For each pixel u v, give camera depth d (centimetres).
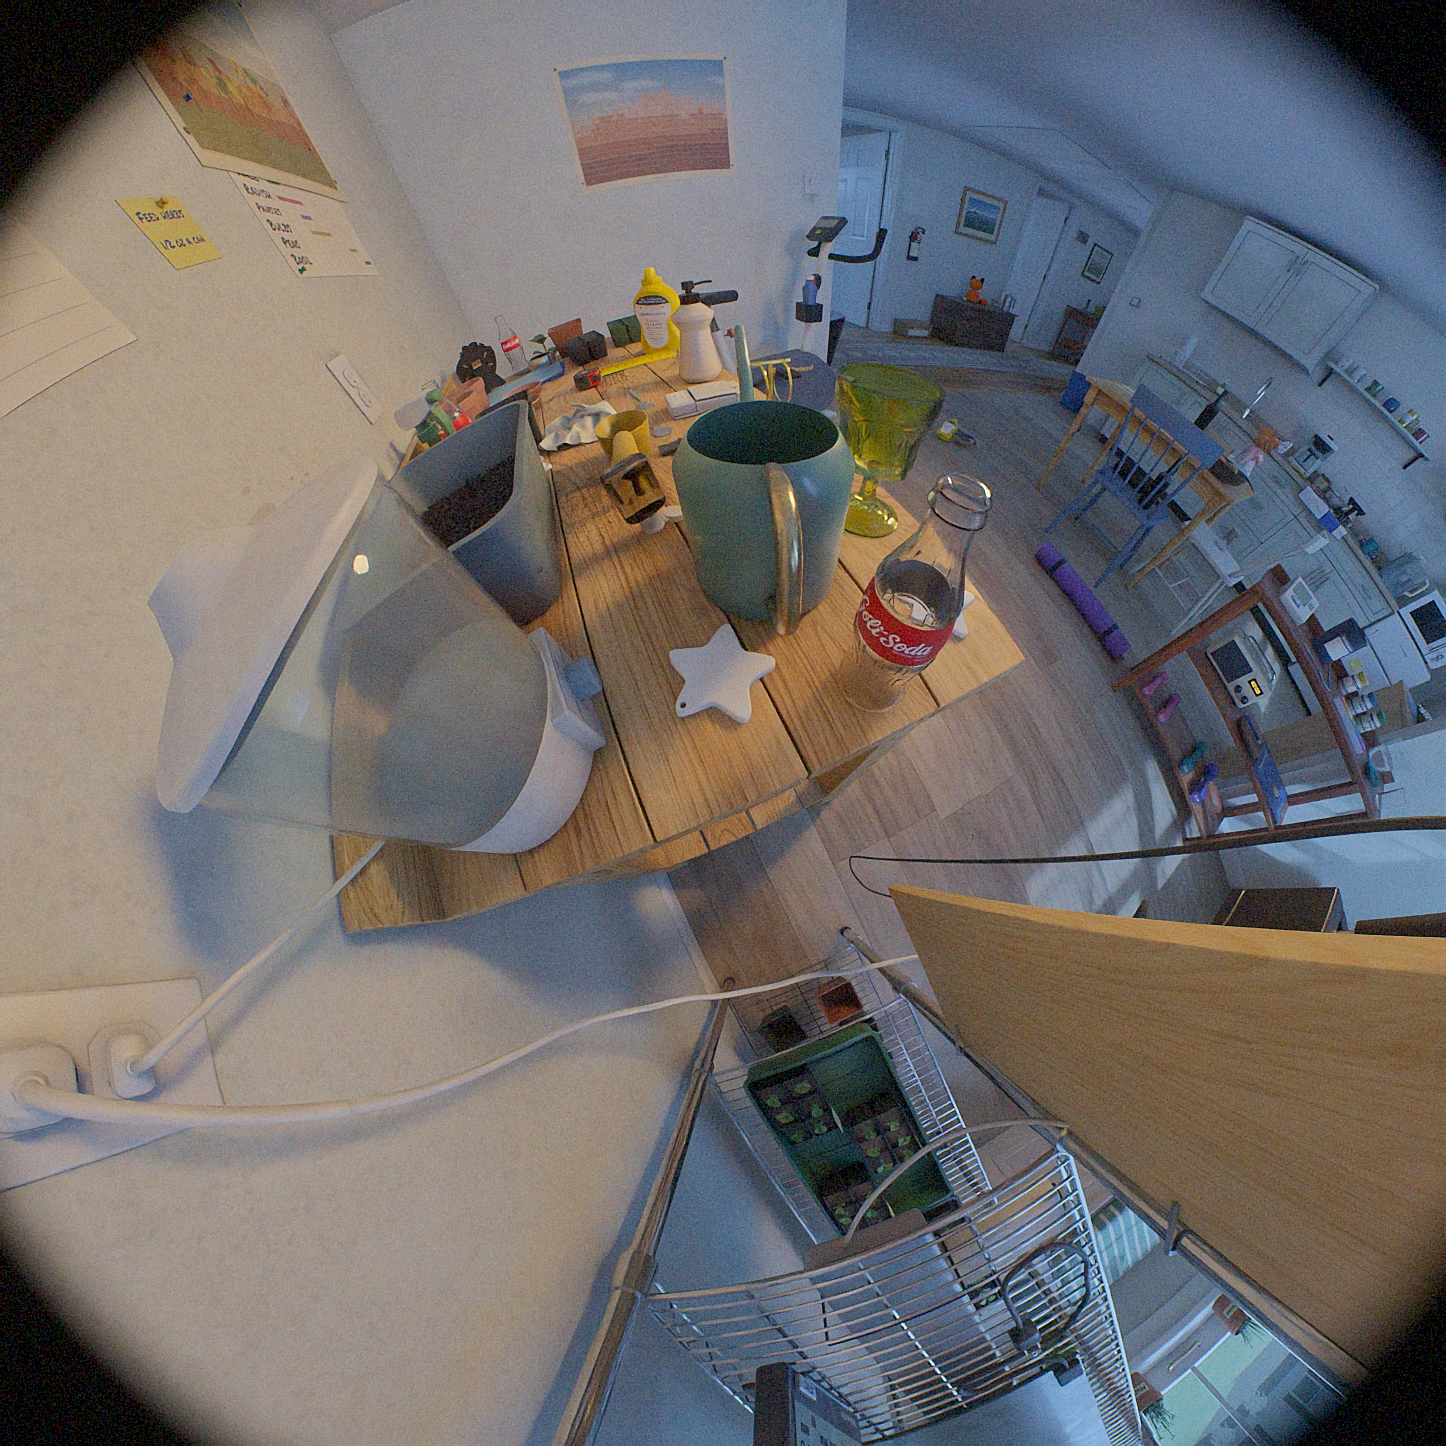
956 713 114.0
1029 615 124.8
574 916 48.6
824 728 26.0
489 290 68.5
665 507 36.1
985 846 99.6
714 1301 13.3
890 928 94.9
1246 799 68.8
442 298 52.8
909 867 100.2
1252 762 56.7
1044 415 191.2
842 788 84.9
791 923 97.9
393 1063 12.5
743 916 99.4
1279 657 106.4
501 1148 14.6
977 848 99.7
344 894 14.9
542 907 42.1
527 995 29.9
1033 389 212.2
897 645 17.3
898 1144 32.8
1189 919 76.6
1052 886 92.3
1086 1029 9.8
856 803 107.6
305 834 14.8
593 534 34.0
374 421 28.3
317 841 15.6
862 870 101.2
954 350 239.4
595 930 52.2
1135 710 108.0
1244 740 58.4
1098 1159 7.7
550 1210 13.0
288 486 15.9
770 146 43.6
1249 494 59.2
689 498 19.4
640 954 62.6
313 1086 7.1
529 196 42.4
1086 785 101.4
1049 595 127.8
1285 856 51.0
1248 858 67.7
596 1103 27.2
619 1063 35.9
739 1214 29.1
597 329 105.0
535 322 89.9
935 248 163.0
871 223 149.0
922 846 101.8
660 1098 37.7
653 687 27.8
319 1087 7.3
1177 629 119.2
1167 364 90.4
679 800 25.0
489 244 52.4
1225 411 74.7
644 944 66.9
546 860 24.1
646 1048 43.9
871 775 109.8
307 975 10.6
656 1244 13.1
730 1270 18.6
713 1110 47.2
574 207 52.2
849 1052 43.8
